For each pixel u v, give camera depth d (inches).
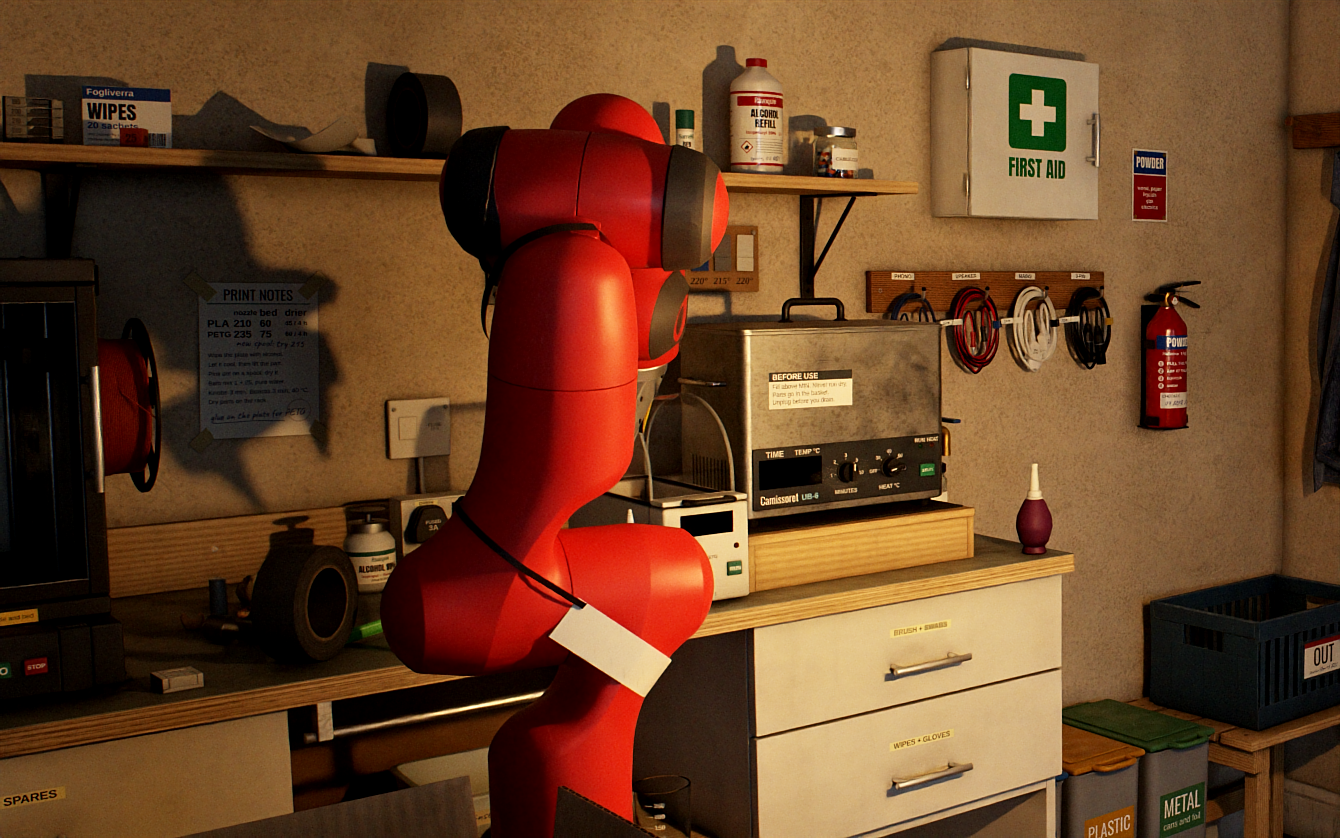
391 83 85.95
